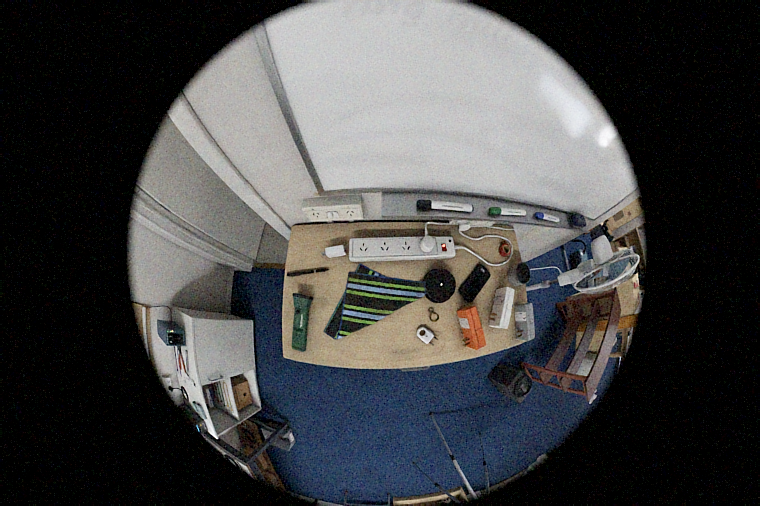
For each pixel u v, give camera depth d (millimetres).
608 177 174
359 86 160
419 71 138
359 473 692
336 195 422
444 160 298
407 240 486
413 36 89
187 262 724
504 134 212
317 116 199
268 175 316
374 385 1070
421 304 464
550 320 1187
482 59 100
